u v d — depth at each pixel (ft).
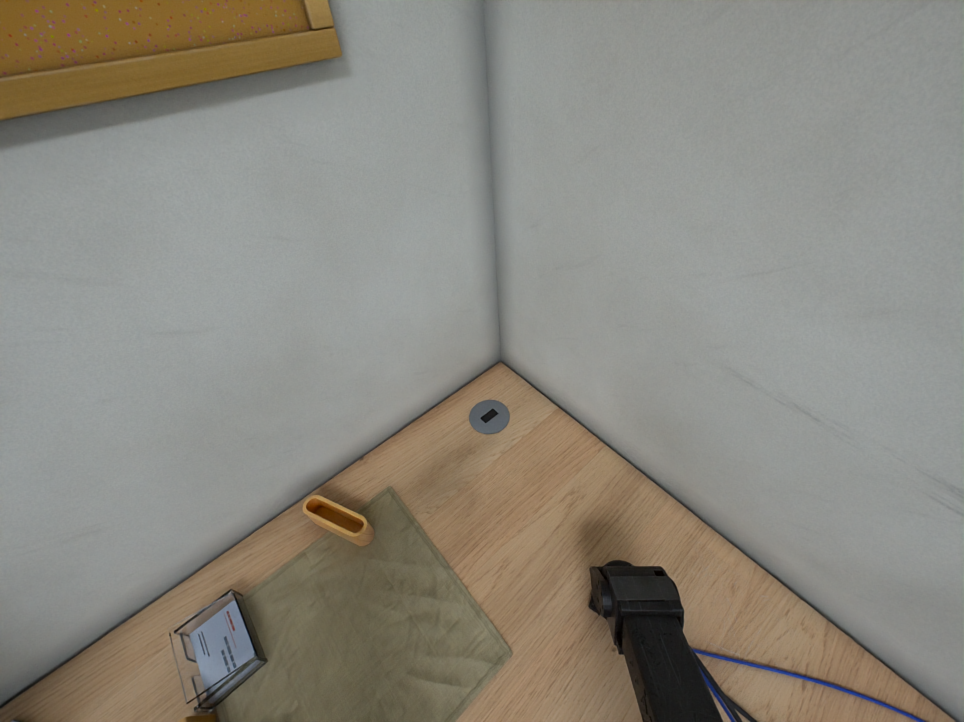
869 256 0.935
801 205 0.983
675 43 1.010
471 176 1.732
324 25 1.066
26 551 1.333
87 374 1.181
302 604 1.738
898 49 0.750
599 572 1.497
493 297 2.293
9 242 0.943
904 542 1.229
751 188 1.046
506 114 1.553
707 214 1.165
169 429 1.432
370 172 1.424
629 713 1.451
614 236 1.459
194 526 1.735
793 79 0.878
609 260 1.535
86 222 1.010
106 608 1.660
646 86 1.113
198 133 1.061
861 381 1.085
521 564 1.809
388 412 2.209
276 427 1.746
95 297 1.099
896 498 1.178
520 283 2.072
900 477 1.139
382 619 1.685
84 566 1.497
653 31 1.033
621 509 1.958
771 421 1.360
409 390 2.230
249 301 1.380
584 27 1.159
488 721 1.454
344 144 1.316
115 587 1.634
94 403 1.233
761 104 0.942
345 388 1.896
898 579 1.309
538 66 1.338
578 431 2.277
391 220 1.583
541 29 1.263
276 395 1.658
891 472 1.150
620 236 1.439
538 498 2.017
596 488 2.038
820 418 1.225
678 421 1.705
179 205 1.114
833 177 0.911
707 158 1.089
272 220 1.292
